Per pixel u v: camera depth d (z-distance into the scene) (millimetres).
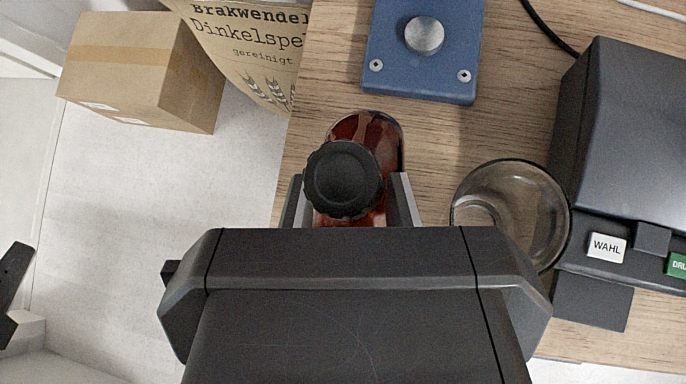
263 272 115
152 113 1071
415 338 99
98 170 1336
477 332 99
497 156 359
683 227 244
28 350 1274
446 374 90
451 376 89
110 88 1004
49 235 1358
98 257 1310
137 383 1249
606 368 1004
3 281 297
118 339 1273
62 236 1346
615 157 249
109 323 1284
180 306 118
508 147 358
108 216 1314
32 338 1274
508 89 362
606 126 247
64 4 1160
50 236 1357
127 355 1263
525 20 363
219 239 127
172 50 979
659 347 318
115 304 1284
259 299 110
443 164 368
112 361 1272
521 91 359
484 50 368
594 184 255
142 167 1303
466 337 98
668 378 966
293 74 852
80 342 1301
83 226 1331
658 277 250
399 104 379
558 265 269
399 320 103
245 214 1224
